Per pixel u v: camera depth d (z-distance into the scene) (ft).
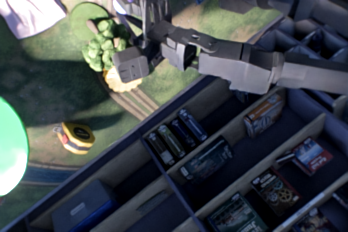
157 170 8.186
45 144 2.257
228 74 1.457
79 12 1.688
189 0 2.073
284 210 6.080
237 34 2.617
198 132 7.047
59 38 1.741
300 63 1.336
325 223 5.804
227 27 2.483
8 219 2.628
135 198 6.777
